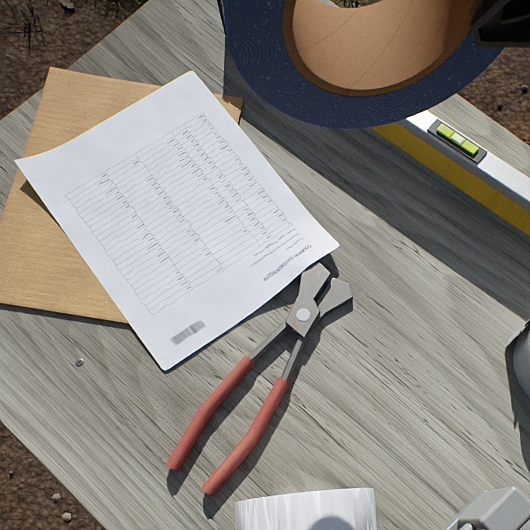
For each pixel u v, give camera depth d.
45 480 1.247
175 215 0.550
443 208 0.553
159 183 0.559
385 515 0.478
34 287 0.532
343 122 0.284
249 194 0.557
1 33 1.550
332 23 0.267
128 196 0.556
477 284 0.532
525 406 0.501
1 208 0.557
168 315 0.523
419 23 0.260
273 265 0.533
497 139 0.572
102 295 0.529
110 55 0.603
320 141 0.574
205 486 0.474
